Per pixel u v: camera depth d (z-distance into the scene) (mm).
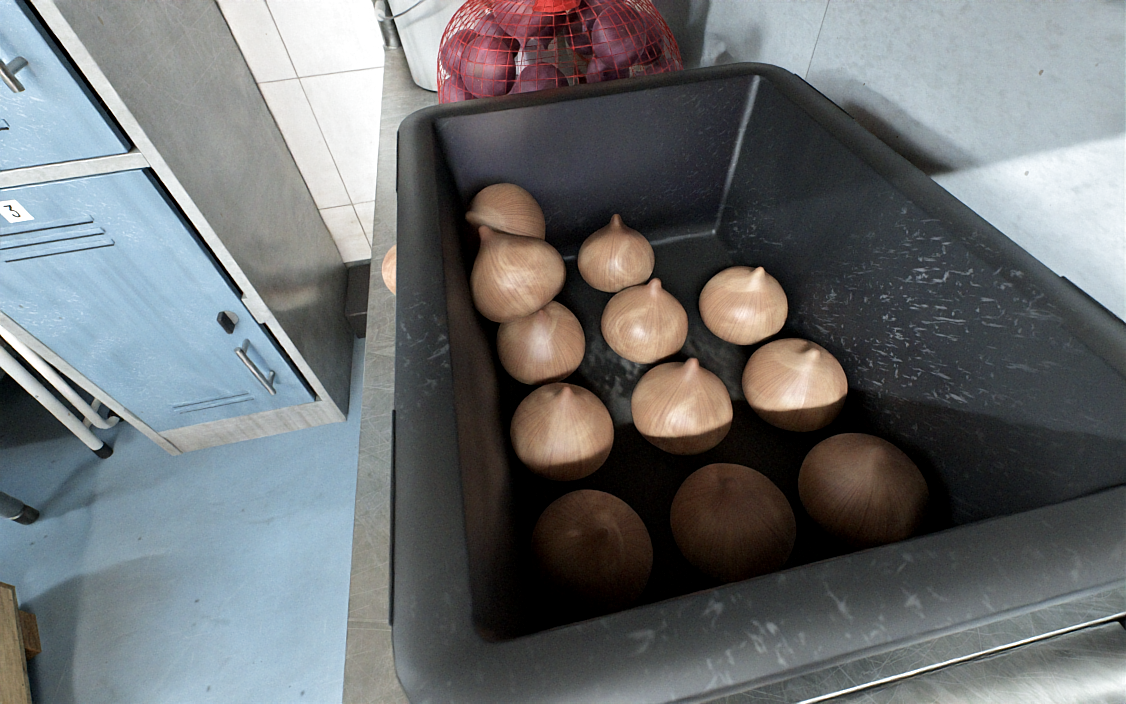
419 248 298
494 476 265
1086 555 170
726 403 349
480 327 368
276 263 945
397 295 272
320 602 903
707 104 448
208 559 963
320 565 946
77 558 977
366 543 345
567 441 325
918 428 321
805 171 395
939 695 276
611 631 162
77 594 933
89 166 653
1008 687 276
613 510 291
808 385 345
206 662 850
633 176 478
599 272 454
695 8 791
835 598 165
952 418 296
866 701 275
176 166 691
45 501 1060
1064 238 342
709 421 337
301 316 1013
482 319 394
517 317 359
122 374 917
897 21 438
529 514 348
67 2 550
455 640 162
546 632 163
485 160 439
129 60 635
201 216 732
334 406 1107
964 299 281
